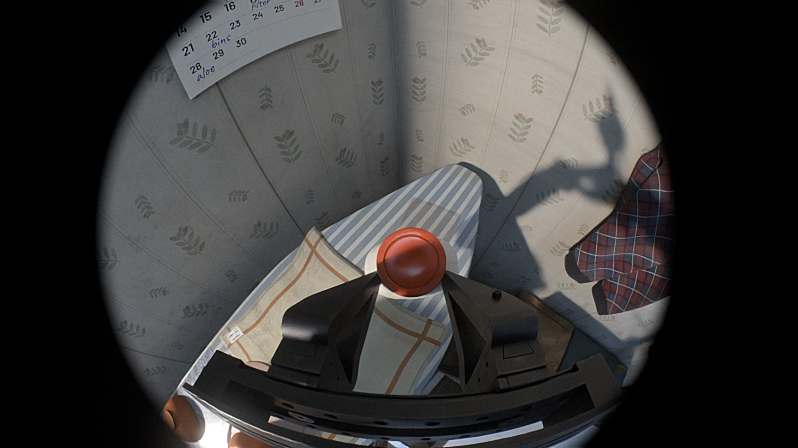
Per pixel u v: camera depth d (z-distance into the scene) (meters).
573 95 0.240
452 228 0.428
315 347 0.068
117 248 0.150
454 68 0.374
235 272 0.416
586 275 0.379
